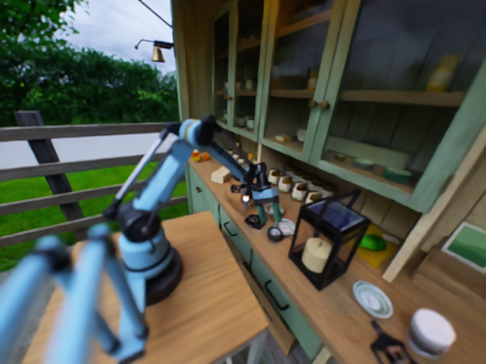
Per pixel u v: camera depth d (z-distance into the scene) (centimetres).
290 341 81.8
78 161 134.8
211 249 57.7
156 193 37.1
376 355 36.9
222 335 36.9
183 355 33.6
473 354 37.8
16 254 142.9
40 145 121.9
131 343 28.4
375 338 40.2
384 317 42.5
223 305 42.3
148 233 36.9
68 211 147.1
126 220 34.5
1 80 448.3
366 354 37.5
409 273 56.7
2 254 142.7
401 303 47.8
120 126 139.7
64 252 17.7
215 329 37.8
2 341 9.0
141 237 36.5
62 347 8.5
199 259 53.9
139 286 37.0
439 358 37.1
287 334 83.0
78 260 51.0
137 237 35.9
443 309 46.6
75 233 156.8
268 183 65.2
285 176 100.1
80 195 144.6
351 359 36.7
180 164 39.0
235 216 79.6
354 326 42.3
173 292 44.5
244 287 46.7
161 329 37.2
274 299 59.2
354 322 43.1
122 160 150.3
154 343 35.0
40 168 124.7
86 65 530.9
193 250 56.9
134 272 38.6
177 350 34.2
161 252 41.2
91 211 202.6
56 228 145.0
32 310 109.2
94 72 555.8
